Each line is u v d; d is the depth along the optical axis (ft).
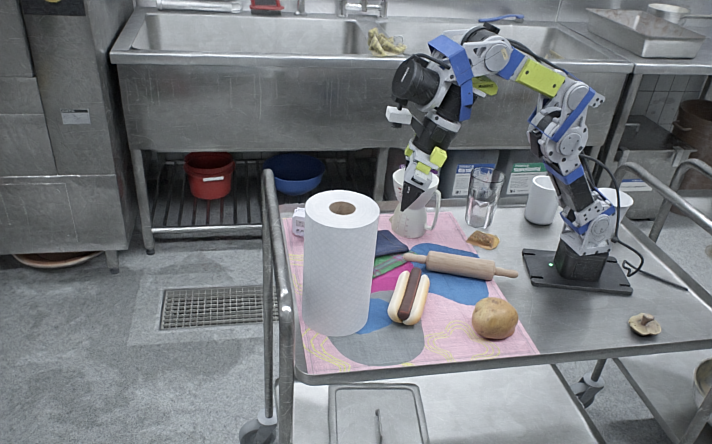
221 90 7.303
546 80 3.062
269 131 7.711
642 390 5.680
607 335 3.613
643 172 4.550
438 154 2.986
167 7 8.649
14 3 5.840
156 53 6.925
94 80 6.477
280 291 2.988
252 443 5.804
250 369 6.757
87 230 7.455
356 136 7.976
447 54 2.828
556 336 3.570
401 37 9.338
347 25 9.066
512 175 9.367
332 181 10.814
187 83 7.181
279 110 7.579
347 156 10.662
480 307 3.442
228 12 8.907
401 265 4.074
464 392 5.603
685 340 3.628
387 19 9.296
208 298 7.801
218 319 8.031
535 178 4.627
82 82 6.466
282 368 3.029
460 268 3.939
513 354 3.405
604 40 9.179
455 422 5.292
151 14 8.518
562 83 3.124
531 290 3.946
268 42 9.006
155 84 7.119
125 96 7.132
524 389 5.692
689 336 3.663
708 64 8.398
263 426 5.617
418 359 3.313
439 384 5.665
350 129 7.903
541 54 9.911
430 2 9.558
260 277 8.225
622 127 8.729
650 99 11.369
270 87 7.394
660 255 4.366
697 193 5.281
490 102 8.060
